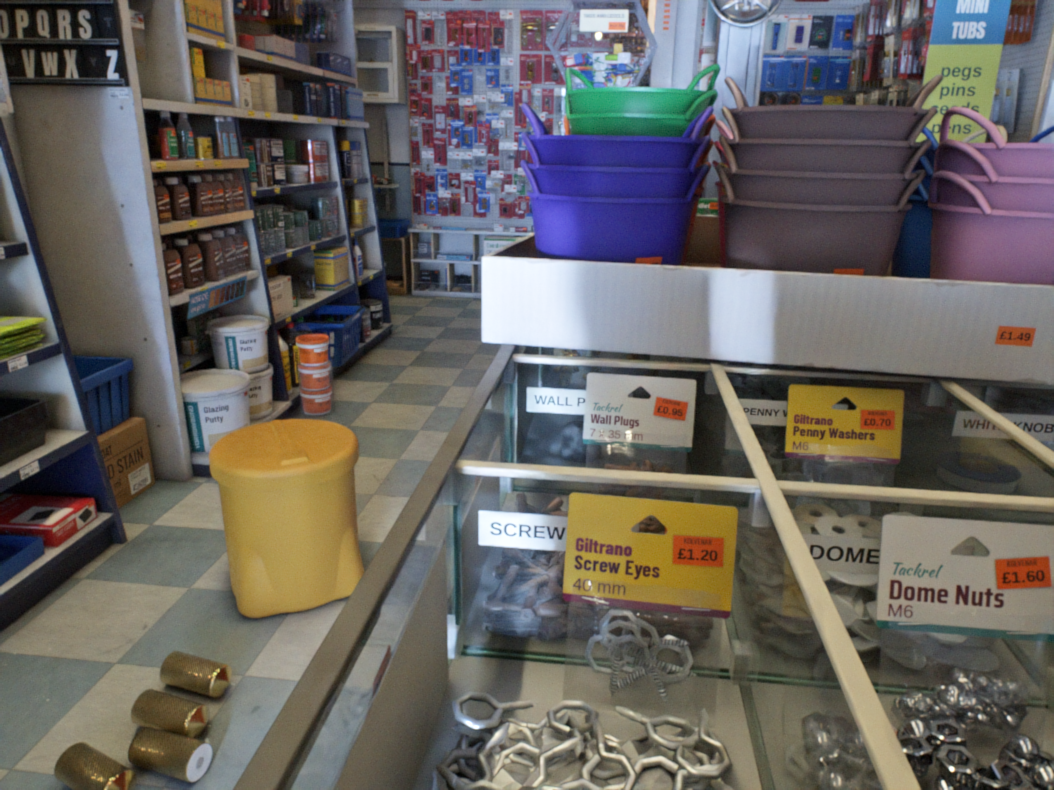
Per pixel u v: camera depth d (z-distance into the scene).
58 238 2.305
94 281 2.337
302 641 1.731
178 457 2.505
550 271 0.510
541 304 0.518
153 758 1.334
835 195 0.471
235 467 1.705
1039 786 0.279
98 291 2.346
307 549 1.787
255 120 3.423
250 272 2.886
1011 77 3.161
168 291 2.394
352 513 1.894
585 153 0.497
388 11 5.332
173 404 2.443
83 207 2.263
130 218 2.258
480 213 5.614
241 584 1.793
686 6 3.101
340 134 4.208
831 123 0.459
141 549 2.105
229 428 2.586
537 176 0.533
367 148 4.215
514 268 0.514
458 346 4.311
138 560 2.050
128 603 1.859
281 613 1.832
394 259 5.902
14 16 2.092
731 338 0.497
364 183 4.211
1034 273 0.464
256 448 1.810
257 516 1.737
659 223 0.515
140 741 1.353
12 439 1.814
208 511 2.329
